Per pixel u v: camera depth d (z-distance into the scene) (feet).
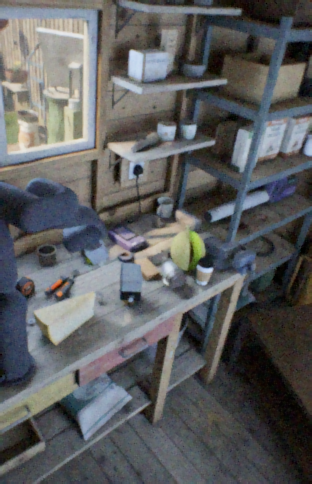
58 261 5.550
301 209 7.944
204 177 7.813
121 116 5.779
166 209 6.674
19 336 3.668
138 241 5.895
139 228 6.438
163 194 6.921
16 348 3.717
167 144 5.783
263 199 7.674
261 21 5.432
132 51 4.888
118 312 4.860
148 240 6.185
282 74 5.687
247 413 7.143
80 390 6.205
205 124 7.060
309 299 8.592
